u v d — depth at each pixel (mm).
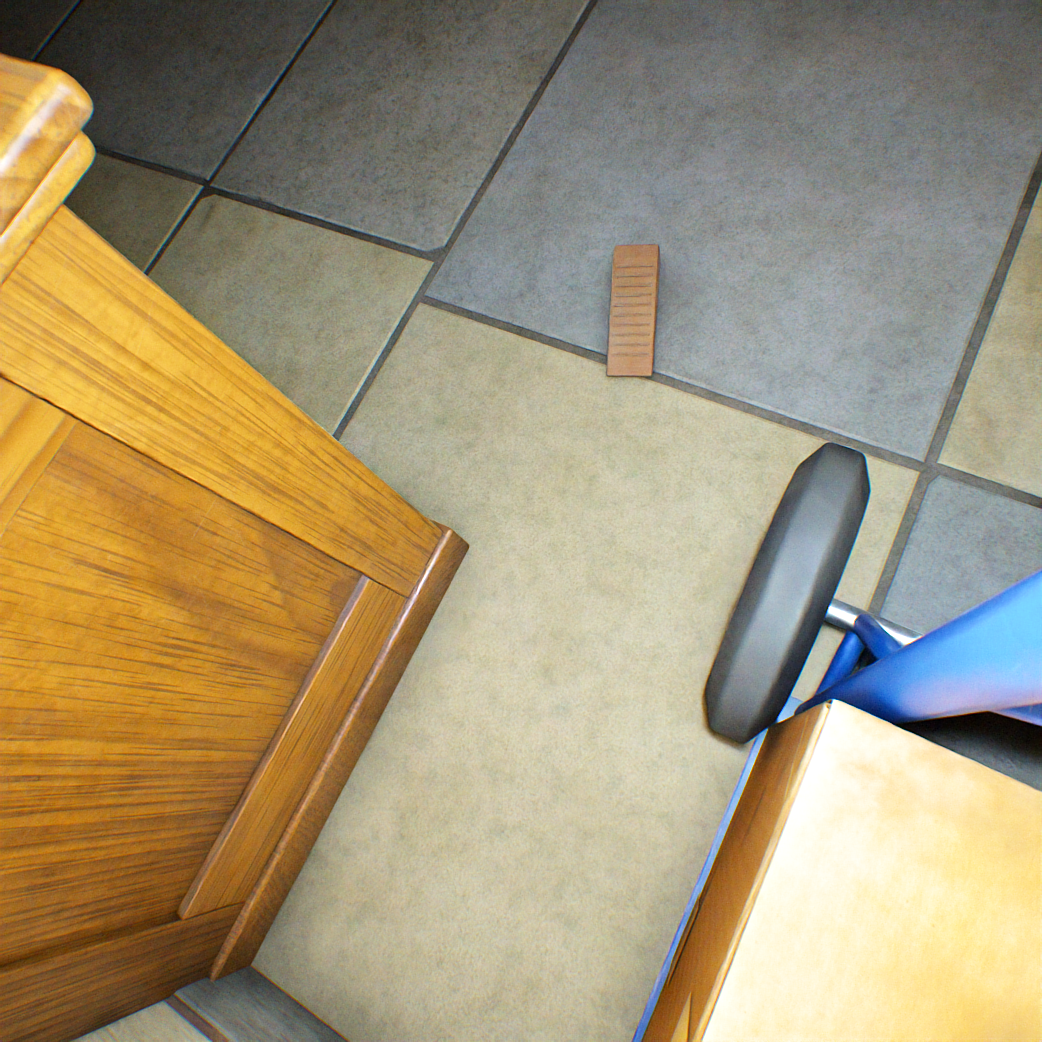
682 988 354
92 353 273
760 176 708
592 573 612
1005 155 659
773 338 648
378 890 563
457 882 553
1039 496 557
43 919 367
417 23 887
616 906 525
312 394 734
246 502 377
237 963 540
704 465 623
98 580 321
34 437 265
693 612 584
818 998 230
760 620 385
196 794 441
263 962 564
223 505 373
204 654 401
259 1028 494
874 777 247
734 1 791
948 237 644
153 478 327
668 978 457
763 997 233
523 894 541
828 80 729
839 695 341
